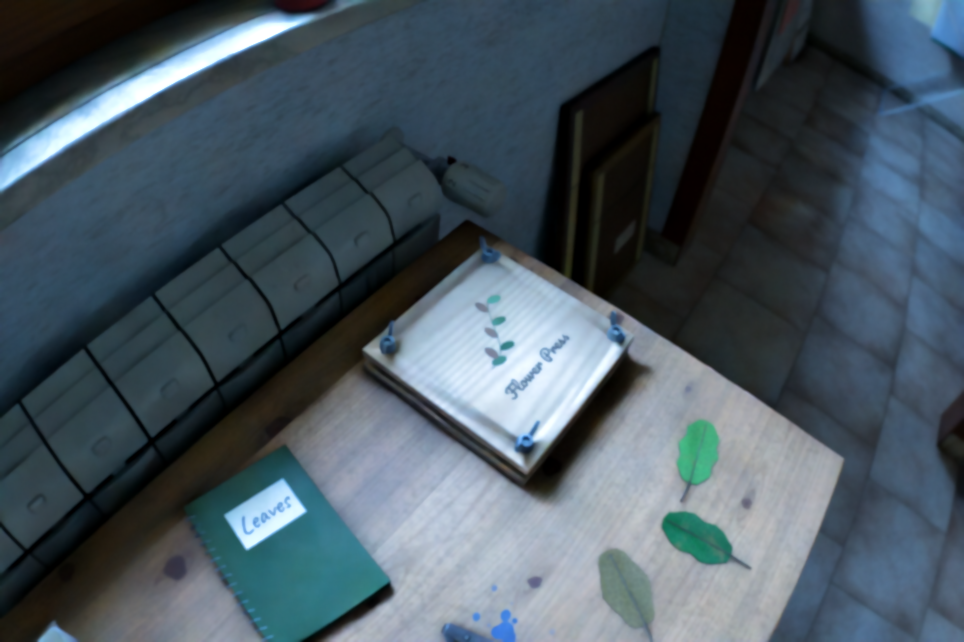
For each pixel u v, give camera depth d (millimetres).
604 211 1376
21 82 418
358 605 443
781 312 1657
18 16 369
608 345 577
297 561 453
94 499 473
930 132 2658
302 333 614
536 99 1020
